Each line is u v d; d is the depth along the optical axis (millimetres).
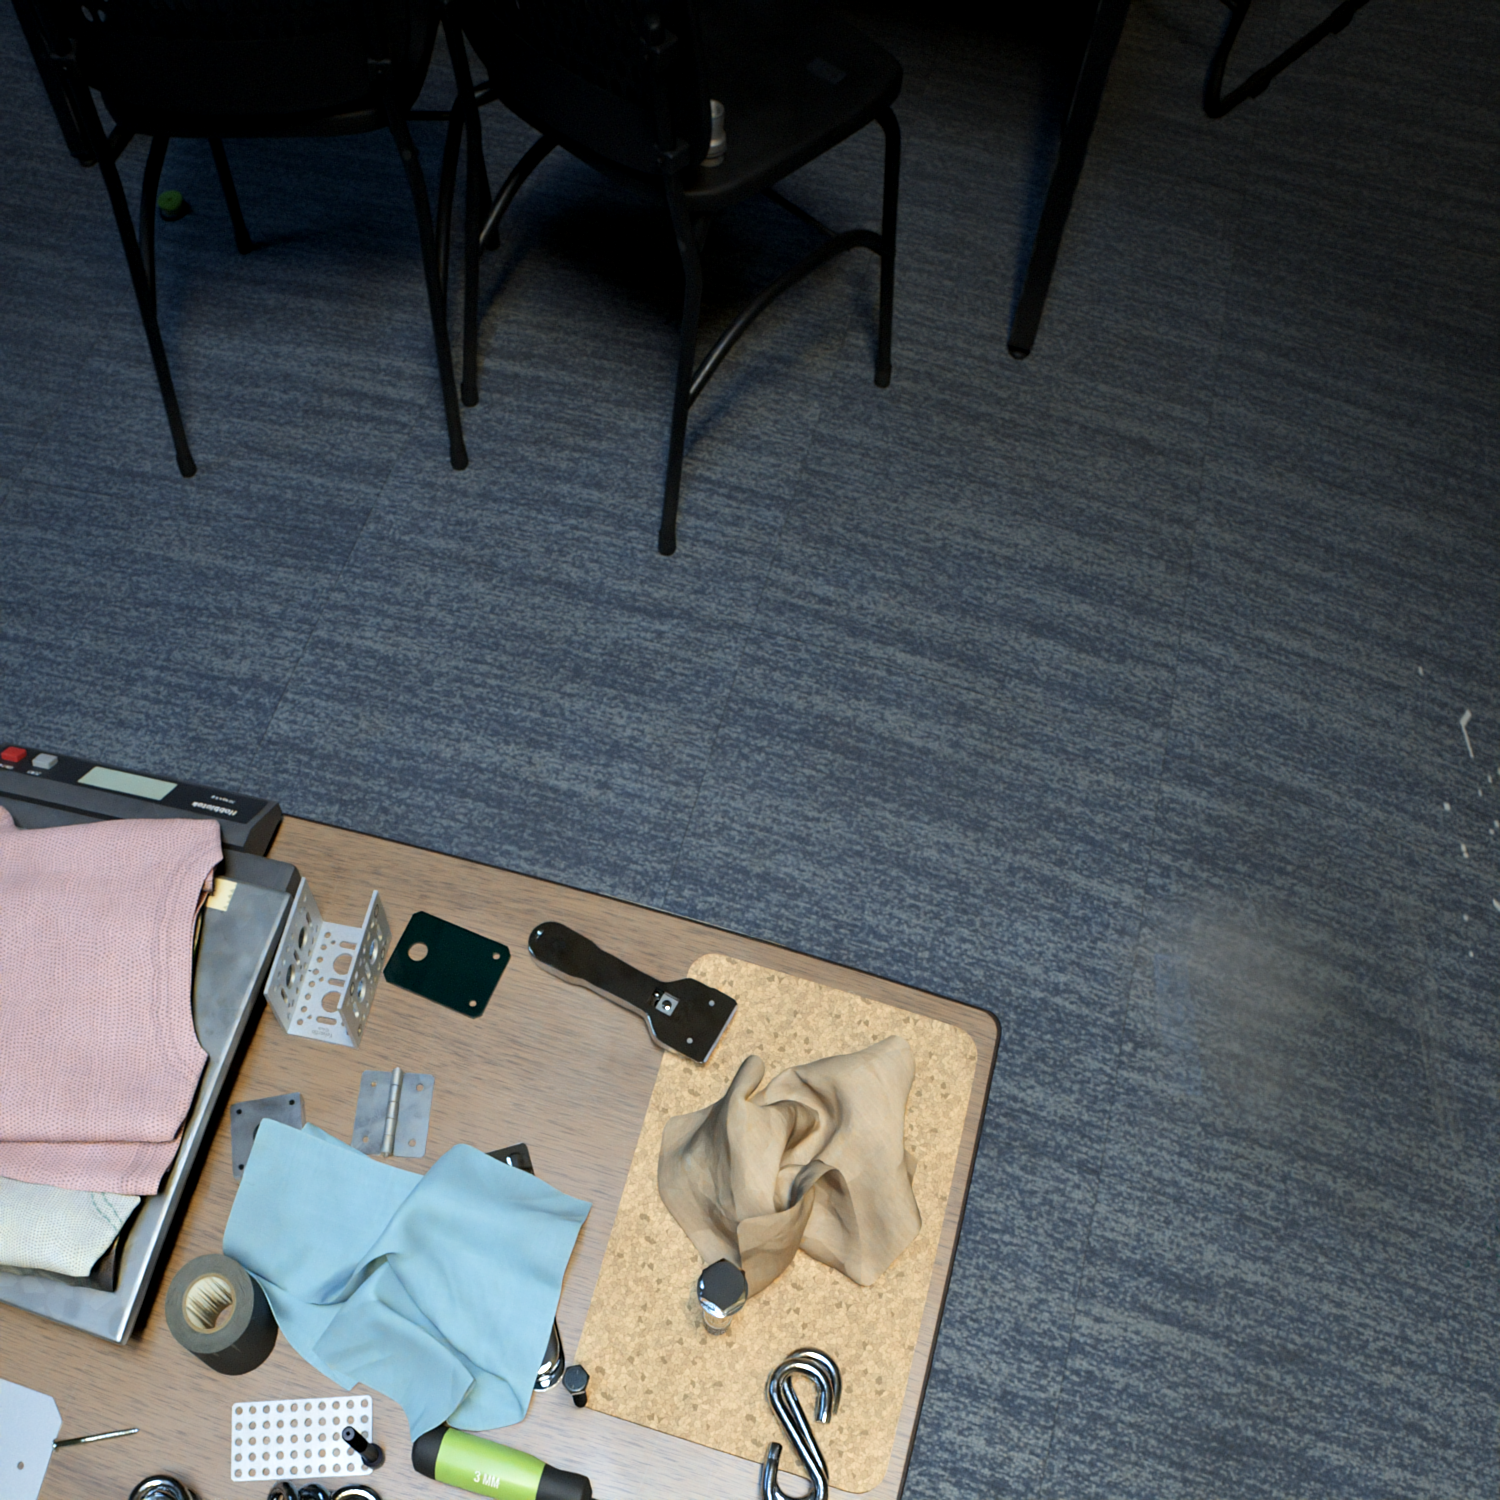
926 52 2049
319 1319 708
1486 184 1973
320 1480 689
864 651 1703
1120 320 1882
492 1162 719
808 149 1357
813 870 1616
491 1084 743
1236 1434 1444
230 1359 673
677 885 1610
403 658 1700
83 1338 707
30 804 754
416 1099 738
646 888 1609
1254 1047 1562
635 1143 734
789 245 1917
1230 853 1630
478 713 1676
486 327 1867
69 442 1816
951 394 1832
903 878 1614
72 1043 675
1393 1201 1514
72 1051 674
